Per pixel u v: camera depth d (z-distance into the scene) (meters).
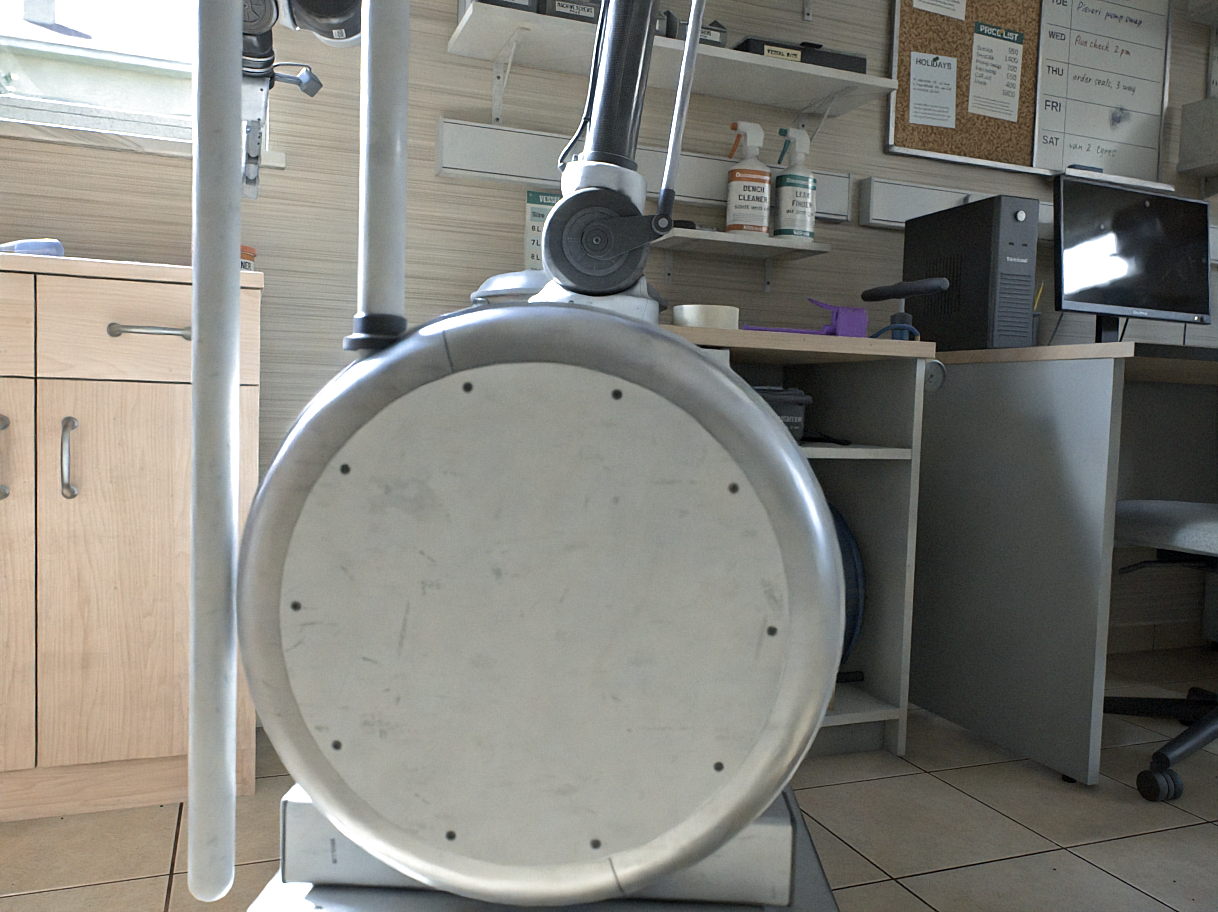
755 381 2.107
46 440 1.339
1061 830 1.460
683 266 2.048
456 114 1.854
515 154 1.860
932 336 2.031
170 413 1.394
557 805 0.667
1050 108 2.365
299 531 0.661
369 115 0.670
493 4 1.674
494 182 1.889
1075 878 1.309
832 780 1.627
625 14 1.189
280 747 0.677
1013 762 1.740
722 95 2.035
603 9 1.207
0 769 1.346
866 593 1.840
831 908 0.906
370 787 0.670
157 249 1.682
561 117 1.929
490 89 1.874
